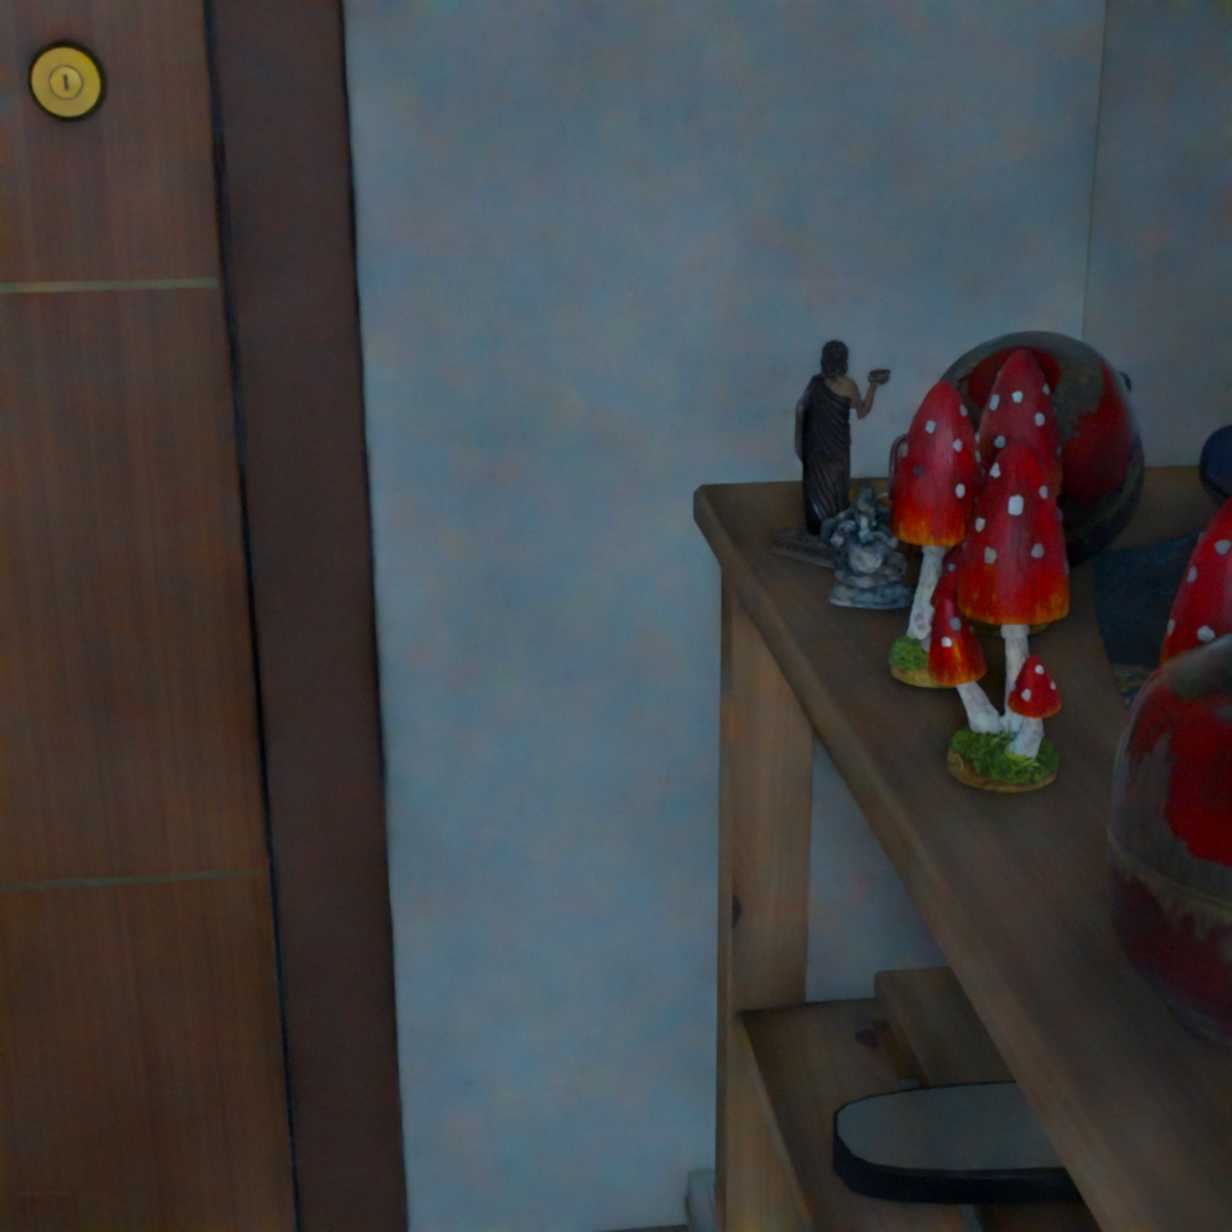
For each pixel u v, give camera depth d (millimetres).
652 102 1208
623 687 1337
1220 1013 389
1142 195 1176
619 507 1294
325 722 1306
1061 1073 401
